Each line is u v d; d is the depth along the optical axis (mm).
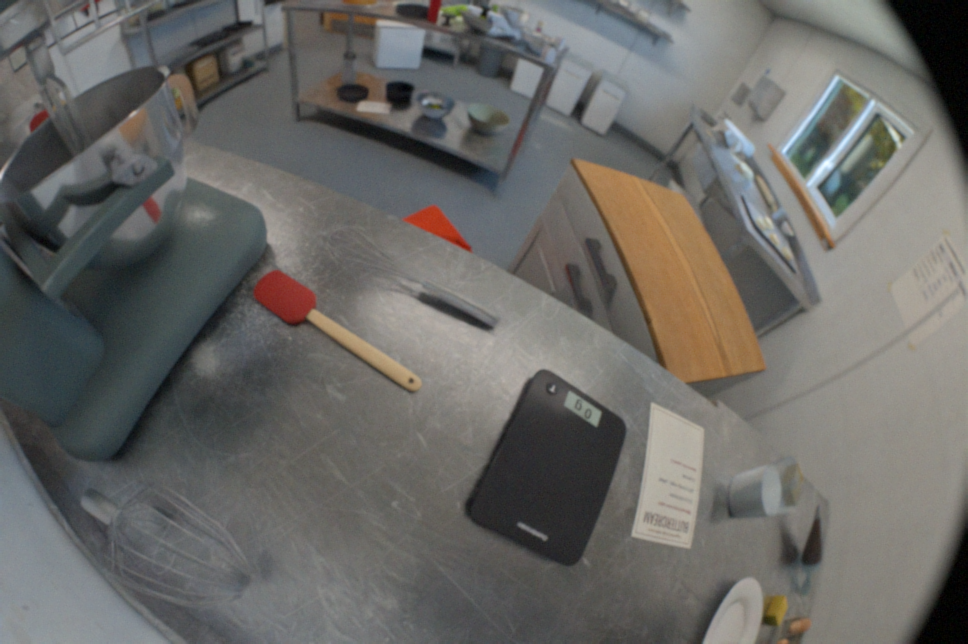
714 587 348
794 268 828
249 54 2485
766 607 310
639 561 349
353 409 403
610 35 2025
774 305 1067
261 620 281
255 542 321
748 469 456
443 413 415
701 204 1985
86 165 176
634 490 395
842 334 577
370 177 1870
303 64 2603
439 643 294
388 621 302
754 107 1212
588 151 2453
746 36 1096
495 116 1930
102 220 196
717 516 410
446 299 463
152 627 207
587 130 2670
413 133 1812
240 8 1957
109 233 209
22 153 181
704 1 1125
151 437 348
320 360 424
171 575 282
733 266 1504
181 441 354
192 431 362
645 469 408
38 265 170
